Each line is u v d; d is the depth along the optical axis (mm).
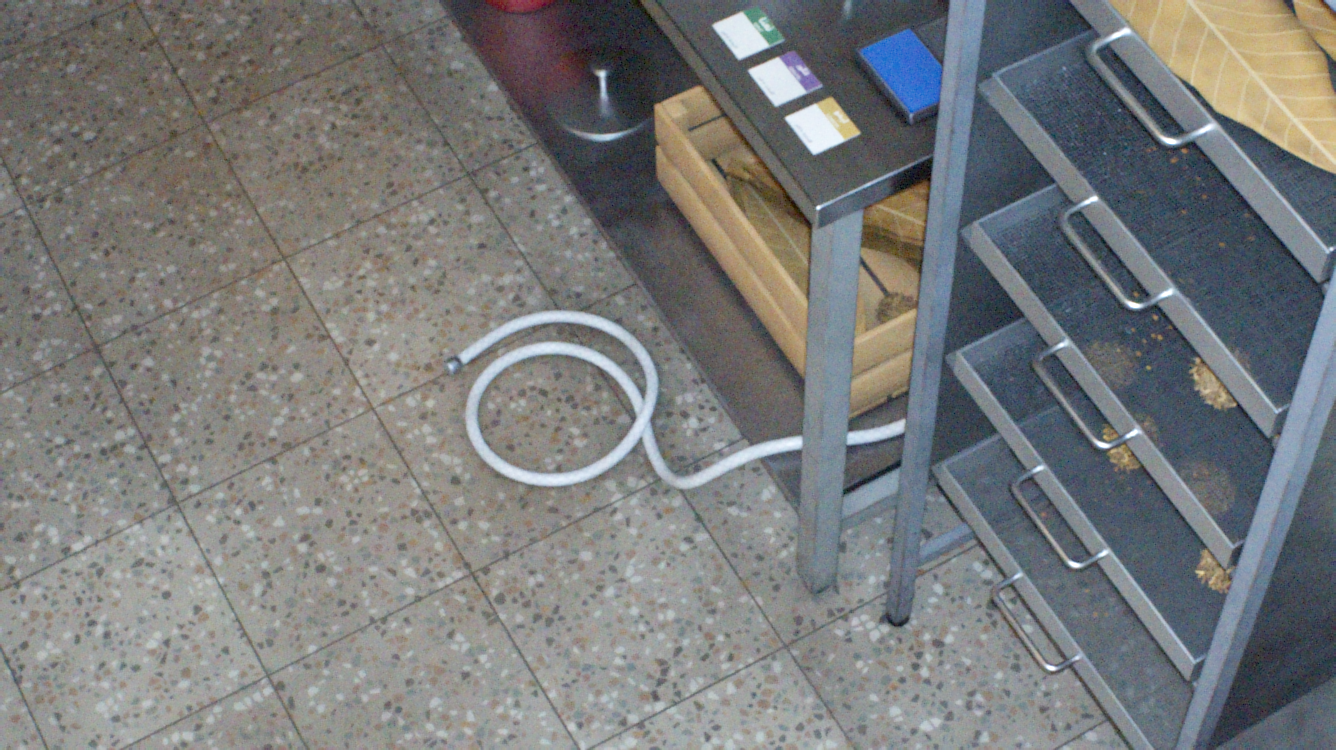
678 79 3448
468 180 3551
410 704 3095
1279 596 2301
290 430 3314
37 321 3408
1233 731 2545
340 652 3133
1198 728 2445
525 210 3522
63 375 3359
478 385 3337
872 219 3166
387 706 3093
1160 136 1958
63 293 3435
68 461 3283
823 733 3083
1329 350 1903
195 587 3181
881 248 3187
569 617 3166
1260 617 2316
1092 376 2360
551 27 3499
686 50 2576
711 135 3304
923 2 2597
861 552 3225
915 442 2807
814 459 2922
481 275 3458
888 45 2544
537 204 3528
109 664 3117
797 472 3099
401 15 3726
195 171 3557
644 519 3247
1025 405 2912
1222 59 2021
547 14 3513
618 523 3243
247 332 3401
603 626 3160
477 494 3264
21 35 3705
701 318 3224
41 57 3680
